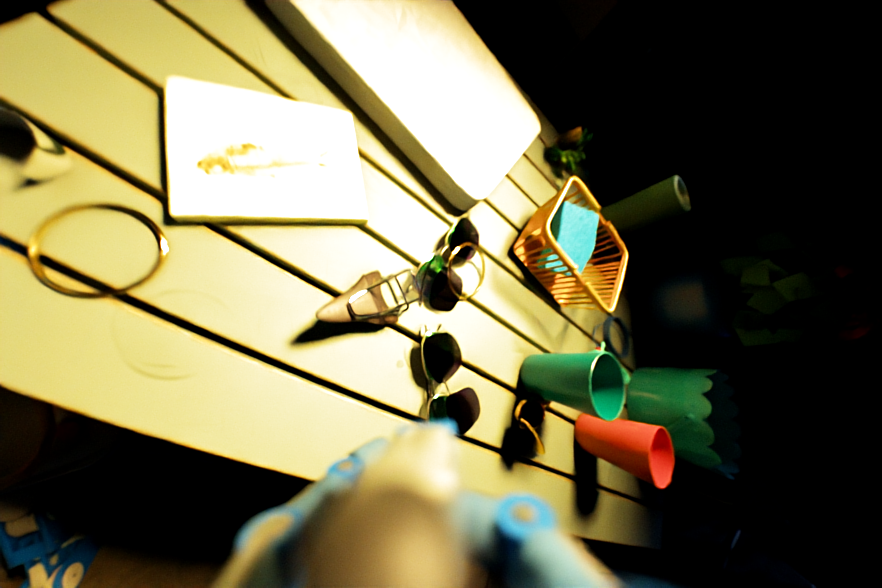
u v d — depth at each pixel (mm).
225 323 179
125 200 159
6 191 129
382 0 264
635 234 603
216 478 634
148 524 552
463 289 299
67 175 145
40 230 133
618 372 267
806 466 2116
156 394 153
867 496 1783
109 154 157
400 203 273
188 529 587
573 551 56
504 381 309
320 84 246
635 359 497
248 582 51
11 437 327
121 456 550
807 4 864
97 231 149
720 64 1108
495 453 287
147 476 567
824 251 295
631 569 1068
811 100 1064
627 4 1006
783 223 1523
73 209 142
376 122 270
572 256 333
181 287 169
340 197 227
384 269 251
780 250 328
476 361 291
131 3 172
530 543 59
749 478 705
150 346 155
